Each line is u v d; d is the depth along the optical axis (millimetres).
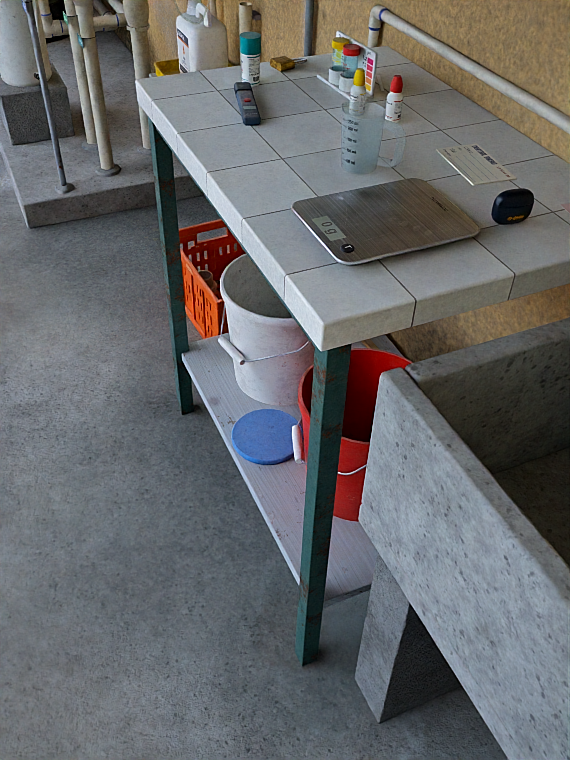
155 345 2204
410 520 935
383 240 982
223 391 1752
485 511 762
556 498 1099
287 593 1602
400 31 1546
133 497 1784
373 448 983
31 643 1504
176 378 1922
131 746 1361
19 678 1450
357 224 1011
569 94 1169
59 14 3786
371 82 1362
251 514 1755
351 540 1449
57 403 2014
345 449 1323
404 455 902
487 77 1299
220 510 1761
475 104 1371
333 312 894
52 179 2735
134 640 1514
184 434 1940
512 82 1279
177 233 1628
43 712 1402
